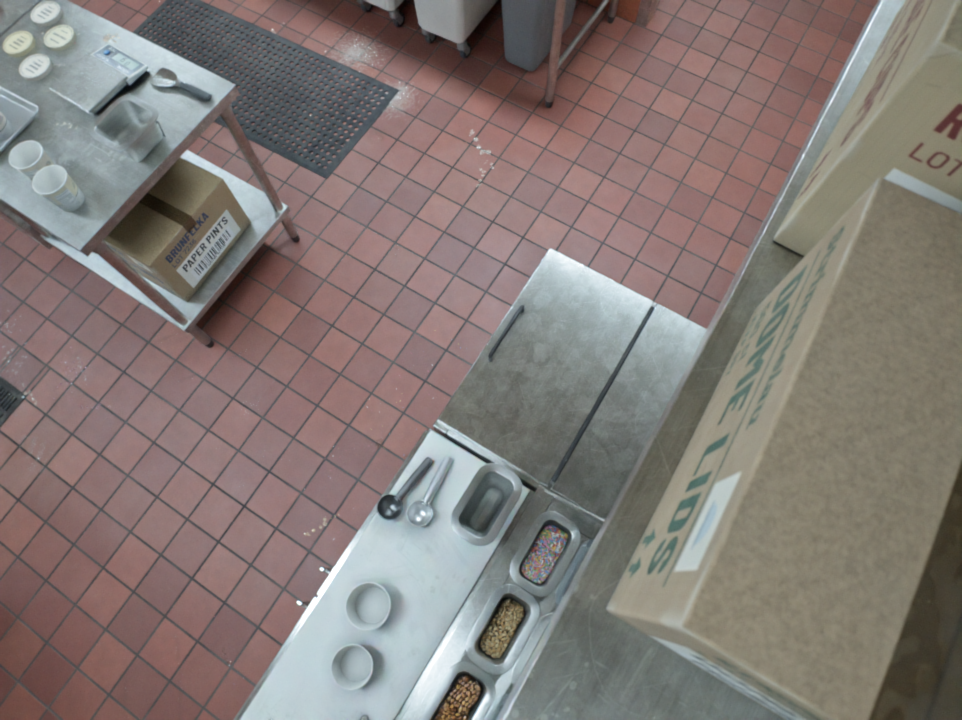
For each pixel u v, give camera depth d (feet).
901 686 0.916
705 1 10.752
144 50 6.573
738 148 9.624
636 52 10.349
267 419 8.197
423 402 8.246
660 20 10.602
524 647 4.140
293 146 9.749
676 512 1.399
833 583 0.971
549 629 1.591
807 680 0.922
